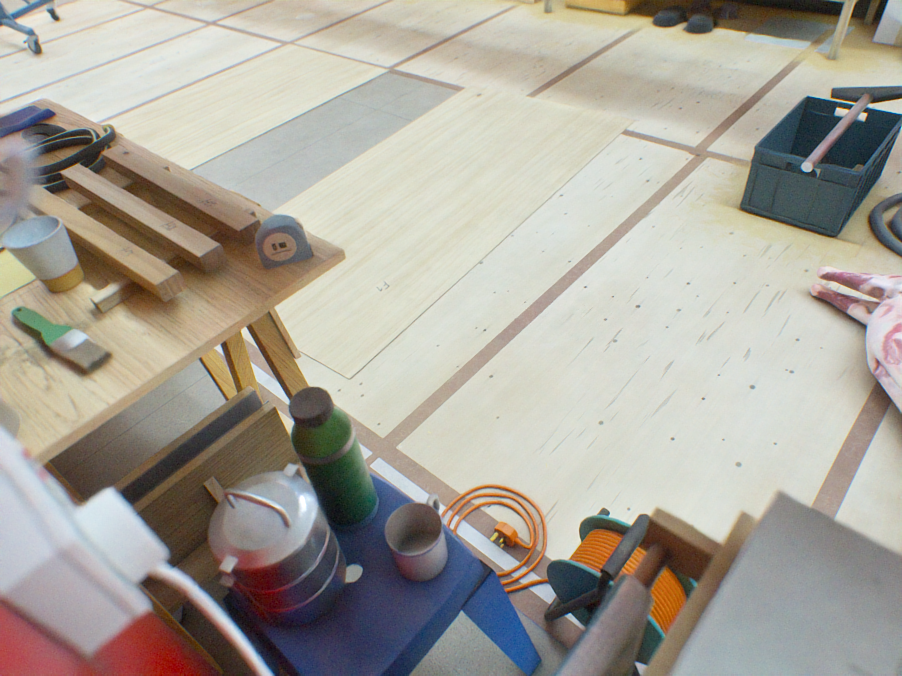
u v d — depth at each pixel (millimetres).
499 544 1372
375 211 2401
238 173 2740
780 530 444
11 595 295
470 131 2807
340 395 1736
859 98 2159
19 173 165
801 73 2916
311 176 2657
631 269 2008
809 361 1662
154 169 1060
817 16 3403
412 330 1900
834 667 379
